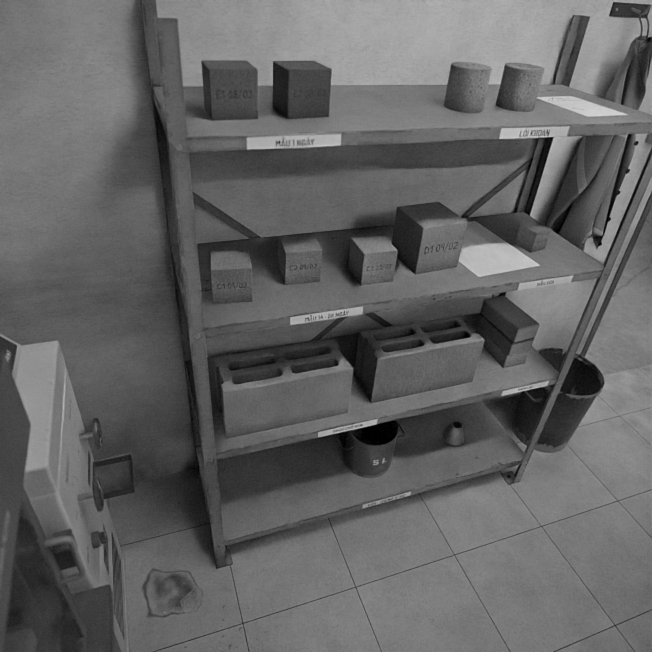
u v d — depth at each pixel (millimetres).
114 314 1668
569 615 1796
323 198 1683
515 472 2292
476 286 1501
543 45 1635
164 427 2012
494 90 1556
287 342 1977
